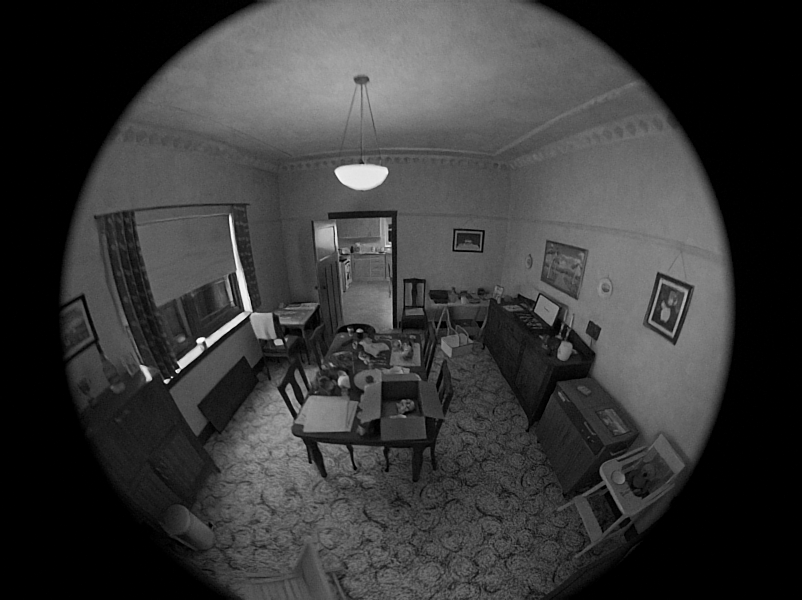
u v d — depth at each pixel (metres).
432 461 1.803
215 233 2.300
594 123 1.283
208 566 0.780
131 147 0.906
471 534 1.287
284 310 3.559
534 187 2.787
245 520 1.263
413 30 0.693
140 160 1.048
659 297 1.117
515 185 3.328
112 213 0.880
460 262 4.048
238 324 2.682
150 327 1.351
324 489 1.661
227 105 1.161
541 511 1.353
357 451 2.060
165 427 1.145
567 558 0.908
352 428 1.478
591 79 0.746
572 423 1.495
